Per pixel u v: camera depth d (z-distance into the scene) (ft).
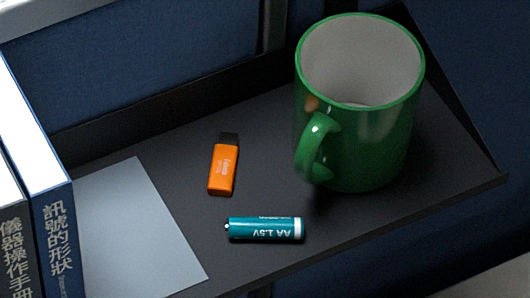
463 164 3.360
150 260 3.247
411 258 4.473
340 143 3.185
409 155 3.384
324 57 3.332
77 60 3.171
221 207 3.327
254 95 3.513
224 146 3.398
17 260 2.803
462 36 3.727
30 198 2.681
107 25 3.131
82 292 2.981
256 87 3.493
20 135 2.776
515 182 4.404
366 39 3.300
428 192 3.318
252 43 3.385
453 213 4.380
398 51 3.265
